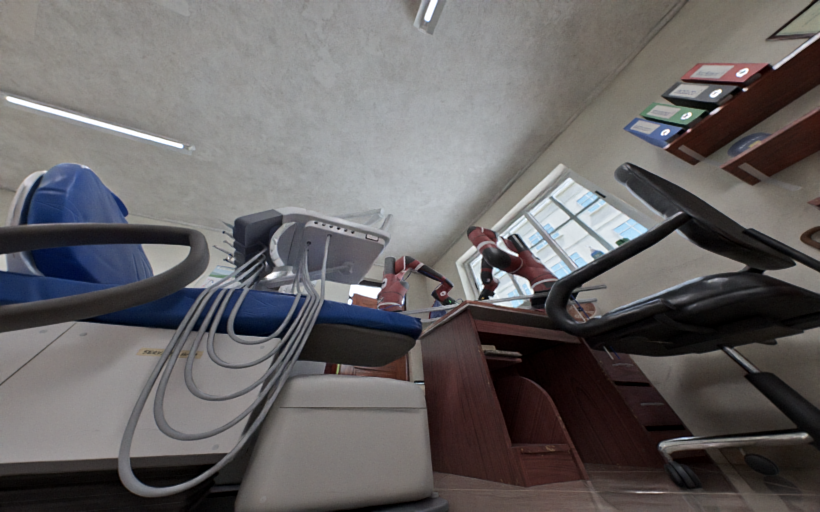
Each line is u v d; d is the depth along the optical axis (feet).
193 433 1.297
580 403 3.759
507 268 4.368
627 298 4.553
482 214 10.110
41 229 1.481
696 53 4.770
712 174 4.004
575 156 6.702
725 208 3.745
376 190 9.125
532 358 4.758
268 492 1.314
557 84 6.500
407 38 5.663
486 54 5.943
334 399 1.753
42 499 1.107
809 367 2.748
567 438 2.558
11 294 1.382
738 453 2.967
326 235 3.260
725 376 3.257
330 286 10.433
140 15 5.239
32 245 1.513
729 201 3.729
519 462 2.211
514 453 2.268
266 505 1.282
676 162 4.513
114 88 6.294
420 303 11.989
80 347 1.398
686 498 1.607
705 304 1.952
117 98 6.476
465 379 3.213
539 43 5.803
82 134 7.196
